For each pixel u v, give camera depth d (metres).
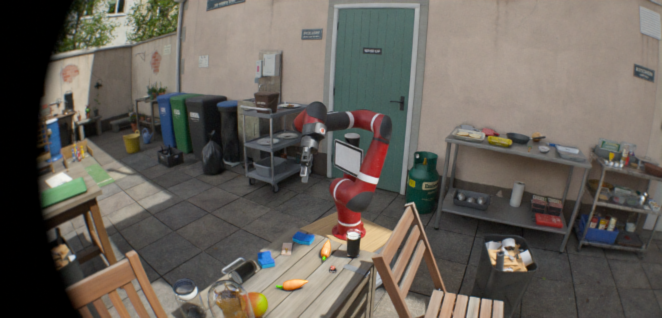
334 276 1.314
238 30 3.913
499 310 1.207
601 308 1.595
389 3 3.018
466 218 3.036
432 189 3.010
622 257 2.167
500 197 3.021
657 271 1.819
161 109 4.283
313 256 1.444
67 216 1.047
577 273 2.058
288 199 3.197
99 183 2.811
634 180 2.403
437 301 1.285
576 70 2.460
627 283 1.789
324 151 3.797
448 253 2.440
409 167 3.412
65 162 2.963
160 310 0.721
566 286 1.920
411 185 3.040
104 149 4.063
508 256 1.587
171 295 1.566
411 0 2.928
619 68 2.240
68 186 1.197
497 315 1.176
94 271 1.449
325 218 2.029
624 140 2.383
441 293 1.339
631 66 2.168
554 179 2.809
